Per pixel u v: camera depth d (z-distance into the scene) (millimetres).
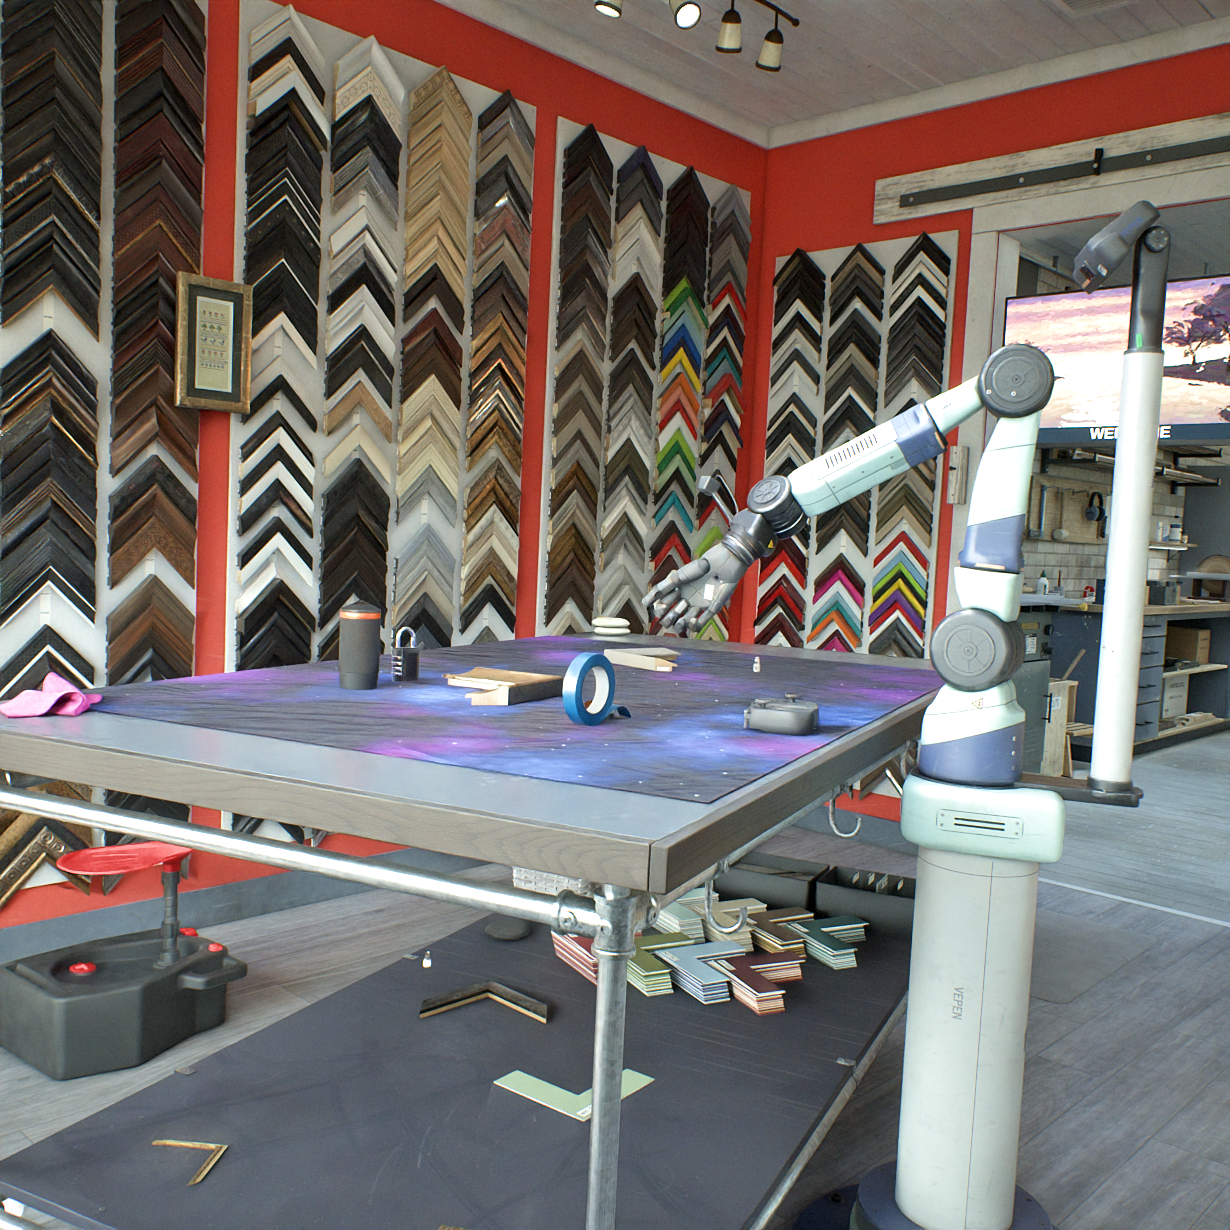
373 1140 1661
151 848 2603
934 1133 1705
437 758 1328
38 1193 1495
